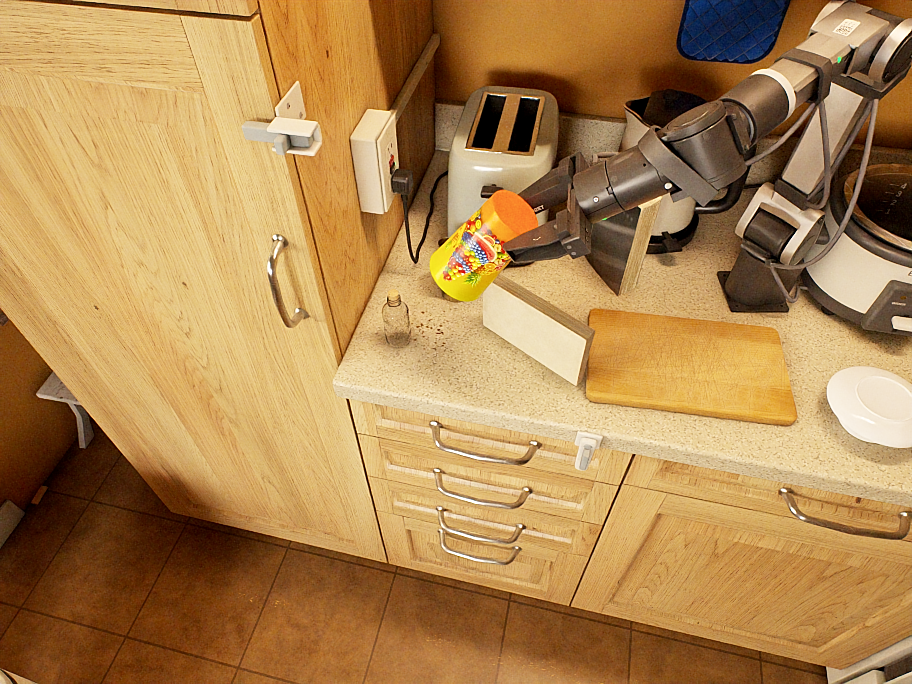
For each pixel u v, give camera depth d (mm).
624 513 1056
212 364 1005
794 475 800
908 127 1049
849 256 881
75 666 1497
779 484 890
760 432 829
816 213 832
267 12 563
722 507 967
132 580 1627
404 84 994
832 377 835
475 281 742
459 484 1121
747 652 1492
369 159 822
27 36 609
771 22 956
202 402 1115
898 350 915
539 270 1037
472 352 925
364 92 833
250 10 537
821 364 900
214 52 573
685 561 1142
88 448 1887
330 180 771
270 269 730
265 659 1500
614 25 1036
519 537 1232
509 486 1082
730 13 960
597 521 1101
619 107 1140
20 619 1569
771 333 919
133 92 639
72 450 1883
